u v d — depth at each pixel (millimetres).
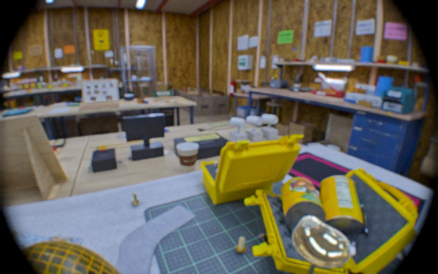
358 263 304
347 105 1931
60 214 474
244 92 4178
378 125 1714
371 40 2248
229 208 530
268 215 389
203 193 594
